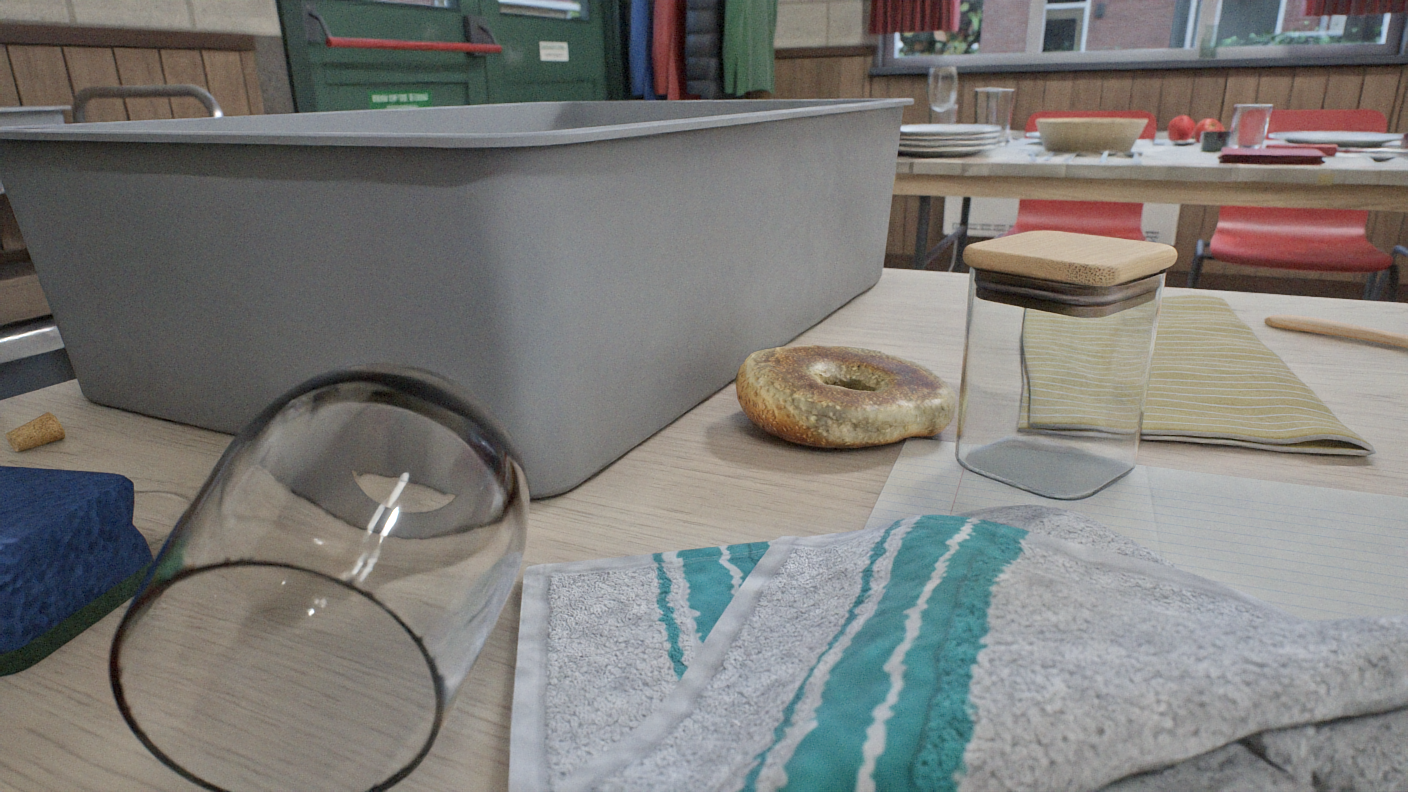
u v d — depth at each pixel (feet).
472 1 10.761
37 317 5.364
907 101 2.289
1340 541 1.080
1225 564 1.034
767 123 1.592
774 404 1.361
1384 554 1.049
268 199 1.213
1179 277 12.673
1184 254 12.574
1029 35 12.839
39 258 1.530
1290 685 0.573
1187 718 0.562
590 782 0.658
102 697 0.848
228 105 7.807
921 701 0.615
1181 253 12.586
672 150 1.306
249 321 1.331
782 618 0.883
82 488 0.985
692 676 0.822
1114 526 1.126
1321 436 1.315
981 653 0.648
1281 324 1.977
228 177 1.233
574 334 1.170
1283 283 12.162
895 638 0.697
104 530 0.975
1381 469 1.279
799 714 0.657
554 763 0.727
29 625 0.889
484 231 1.064
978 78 12.976
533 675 0.847
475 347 1.140
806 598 0.905
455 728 0.798
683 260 1.405
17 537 0.878
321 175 1.151
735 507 1.202
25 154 1.434
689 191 1.378
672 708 0.775
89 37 6.684
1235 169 5.409
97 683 0.868
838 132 1.939
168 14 7.261
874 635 0.717
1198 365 1.689
